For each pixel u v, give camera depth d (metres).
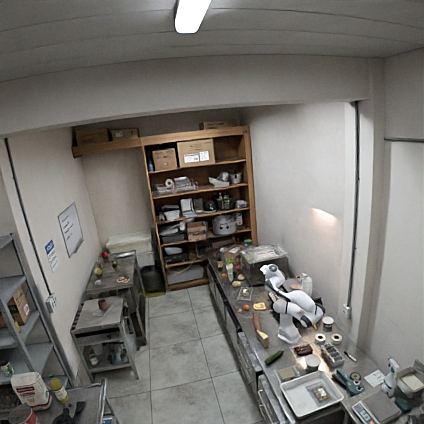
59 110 1.265
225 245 4.808
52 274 2.427
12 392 2.042
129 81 1.308
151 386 2.752
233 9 0.815
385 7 0.793
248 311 2.798
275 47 1.296
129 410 2.465
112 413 1.908
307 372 1.965
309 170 2.718
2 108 1.193
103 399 1.623
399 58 1.429
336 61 1.517
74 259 3.125
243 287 3.247
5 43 0.759
